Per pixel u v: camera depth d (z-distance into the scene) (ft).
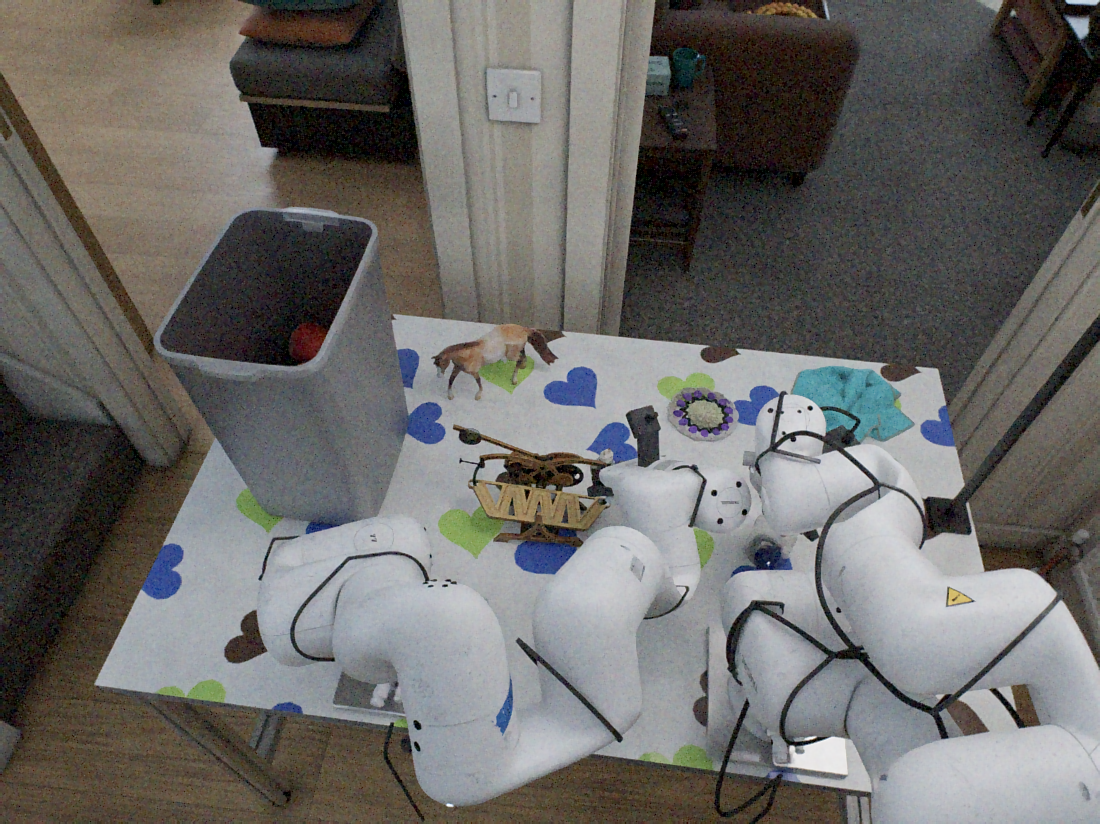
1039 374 5.180
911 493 2.415
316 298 3.861
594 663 2.001
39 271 5.421
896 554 2.083
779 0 9.957
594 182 4.366
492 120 4.182
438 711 1.850
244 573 3.834
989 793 1.683
